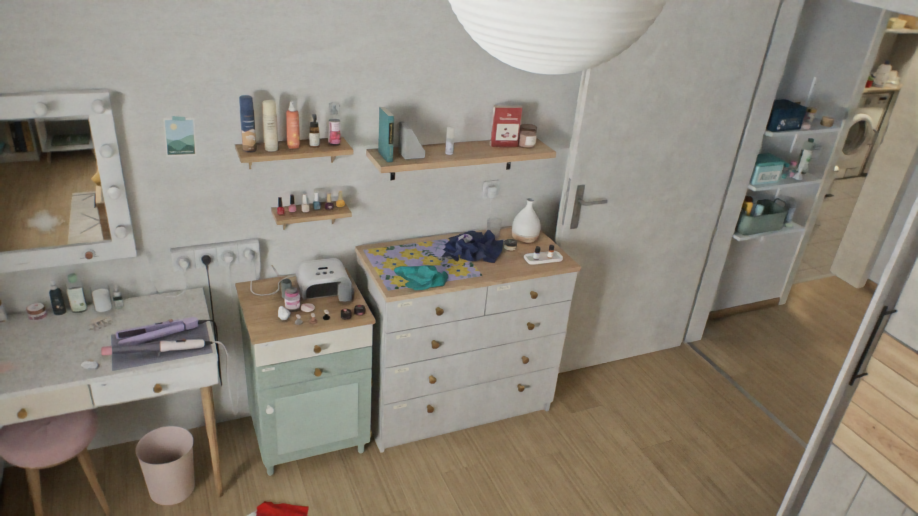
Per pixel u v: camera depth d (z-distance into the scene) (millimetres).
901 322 2258
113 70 2377
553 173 3348
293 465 3080
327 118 2764
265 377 2711
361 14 2620
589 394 3664
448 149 2898
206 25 2425
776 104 3573
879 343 2339
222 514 2824
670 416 3563
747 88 3327
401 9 2672
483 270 2980
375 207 3047
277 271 3007
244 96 2520
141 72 2415
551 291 3097
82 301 2639
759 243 4237
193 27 2412
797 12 3247
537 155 3011
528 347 3212
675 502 3069
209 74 2508
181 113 2534
